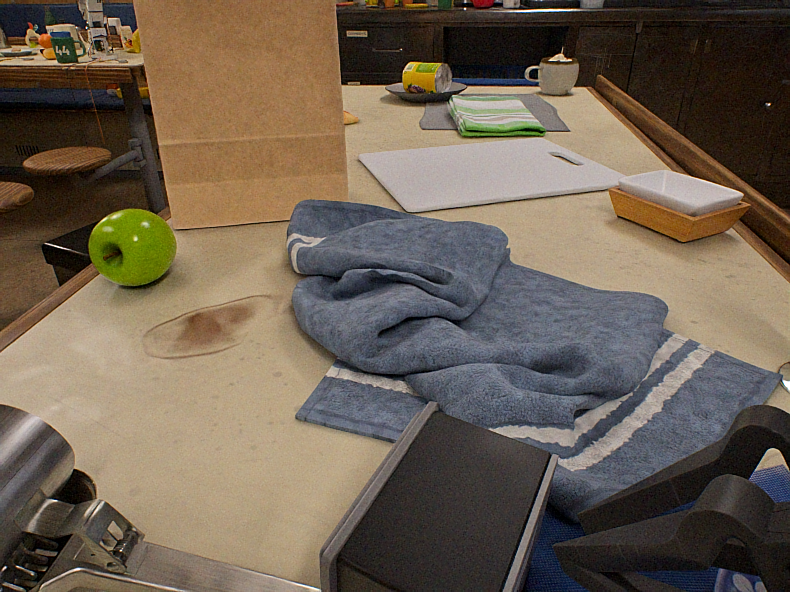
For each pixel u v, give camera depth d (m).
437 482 0.235
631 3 2.507
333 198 0.713
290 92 0.660
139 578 0.254
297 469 0.350
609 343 0.434
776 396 0.406
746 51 2.435
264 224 0.705
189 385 0.425
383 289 0.494
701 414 0.384
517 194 0.765
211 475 0.347
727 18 2.363
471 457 0.248
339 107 0.672
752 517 0.131
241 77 0.649
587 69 2.549
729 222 0.649
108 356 0.459
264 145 0.672
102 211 2.865
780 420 0.176
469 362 0.390
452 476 0.238
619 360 0.384
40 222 2.742
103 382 0.429
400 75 2.663
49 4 3.232
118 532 0.312
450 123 1.181
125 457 0.361
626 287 0.551
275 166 0.683
